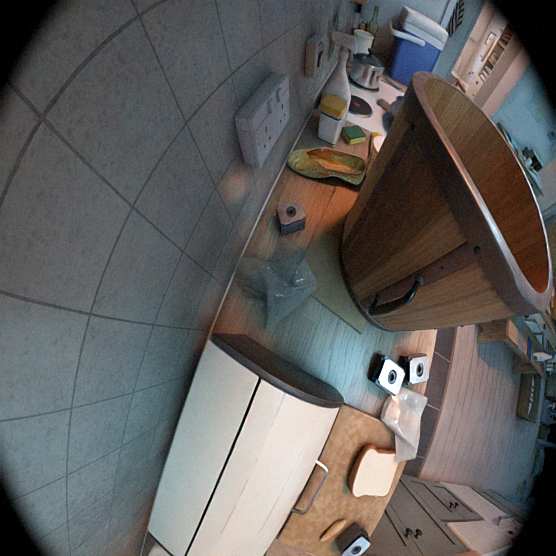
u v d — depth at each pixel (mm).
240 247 408
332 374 353
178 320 260
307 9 204
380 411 321
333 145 484
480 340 977
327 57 441
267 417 189
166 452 324
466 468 749
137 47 61
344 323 374
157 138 121
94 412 120
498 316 93
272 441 186
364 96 559
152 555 158
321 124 445
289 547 258
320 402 203
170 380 280
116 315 139
